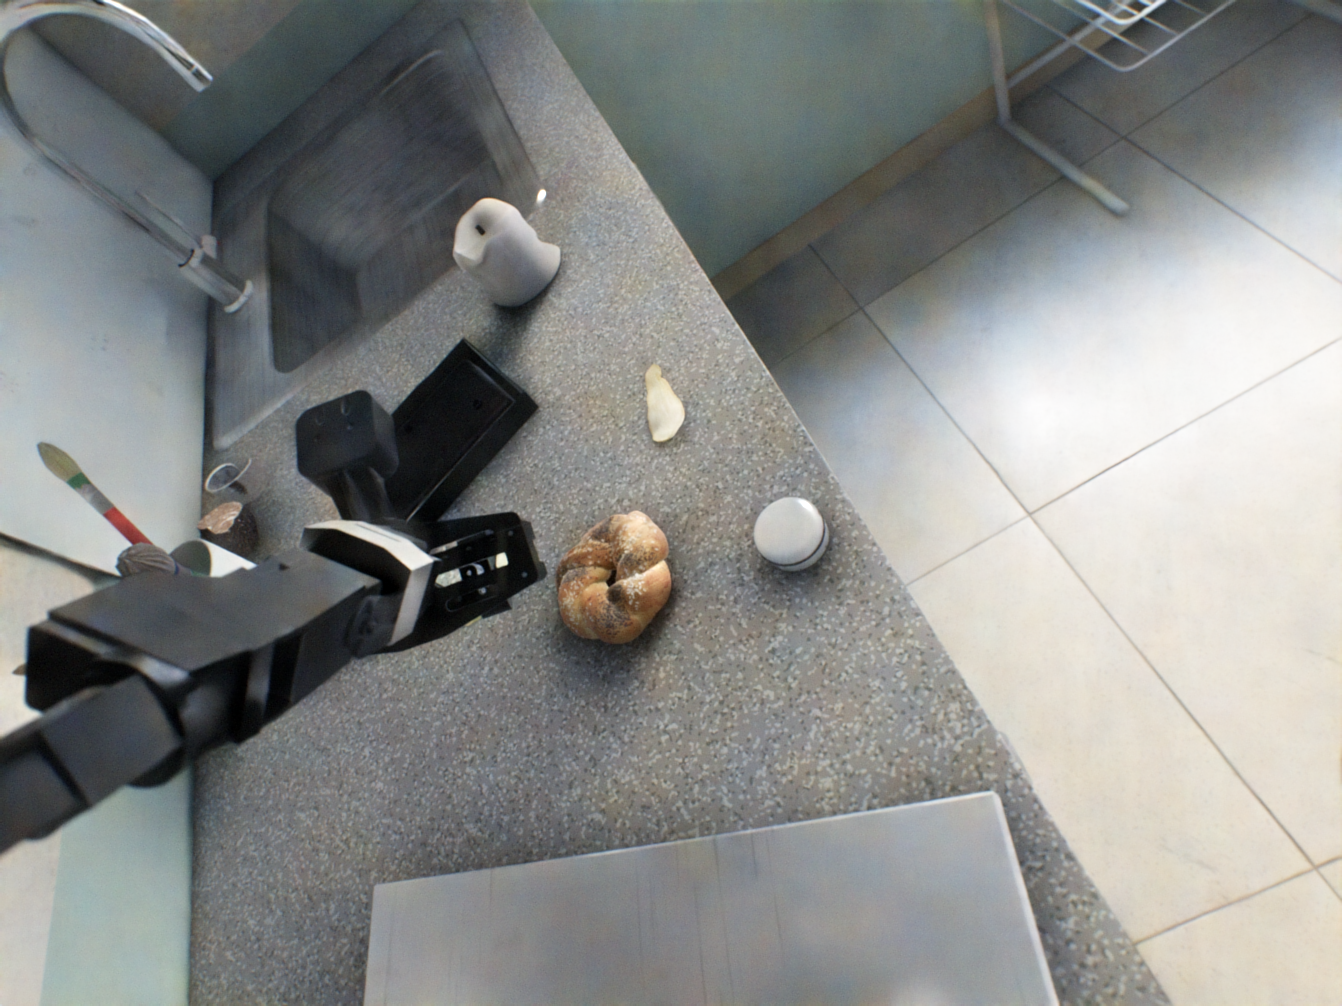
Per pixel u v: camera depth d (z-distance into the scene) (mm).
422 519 661
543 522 614
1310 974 938
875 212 1786
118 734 223
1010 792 385
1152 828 1069
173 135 1262
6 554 654
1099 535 1264
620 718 508
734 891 410
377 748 596
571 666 543
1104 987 337
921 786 406
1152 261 1420
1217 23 1569
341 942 535
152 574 293
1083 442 1341
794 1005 374
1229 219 1385
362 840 565
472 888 485
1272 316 1280
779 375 1717
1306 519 1137
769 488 529
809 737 445
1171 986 991
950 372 1521
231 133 1287
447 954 473
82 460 763
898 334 1615
